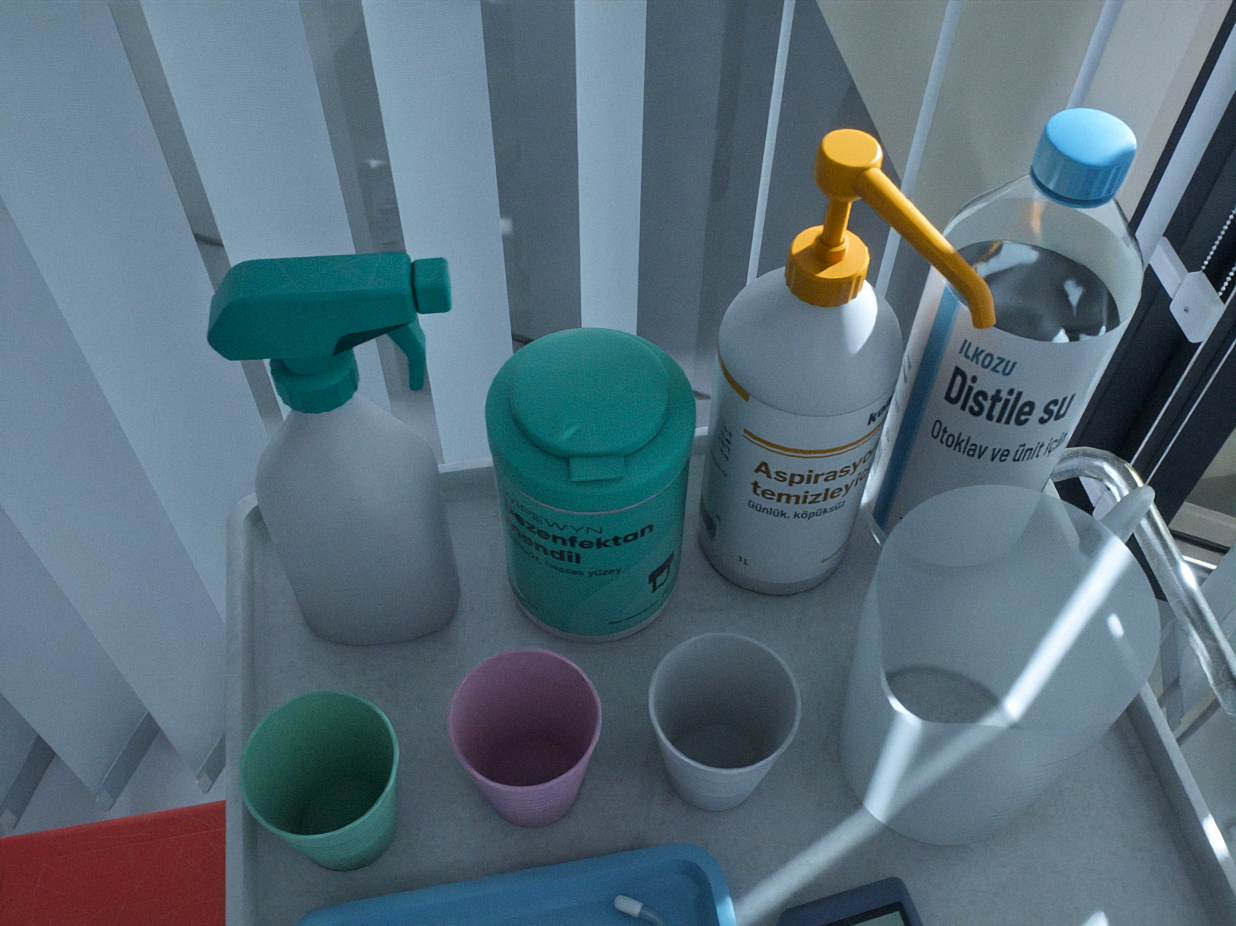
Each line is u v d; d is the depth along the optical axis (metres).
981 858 0.586
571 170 2.134
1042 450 0.580
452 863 0.583
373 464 0.537
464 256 0.903
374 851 0.569
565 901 0.569
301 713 0.555
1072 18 1.496
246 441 1.070
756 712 0.598
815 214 2.074
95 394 1.008
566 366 0.555
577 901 0.570
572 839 0.590
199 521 1.042
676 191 2.104
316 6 2.424
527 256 2.010
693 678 0.590
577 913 0.568
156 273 0.878
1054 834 0.593
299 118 0.812
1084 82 0.850
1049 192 0.491
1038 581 0.565
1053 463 0.604
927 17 1.917
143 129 0.815
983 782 0.506
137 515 1.120
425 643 0.651
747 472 0.586
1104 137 0.481
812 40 2.357
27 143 0.725
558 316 1.933
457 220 0.870
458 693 0.550
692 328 1.921
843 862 0.585
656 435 0.545
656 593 0.633
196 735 1.362
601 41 0.751
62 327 0.945
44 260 0.769
